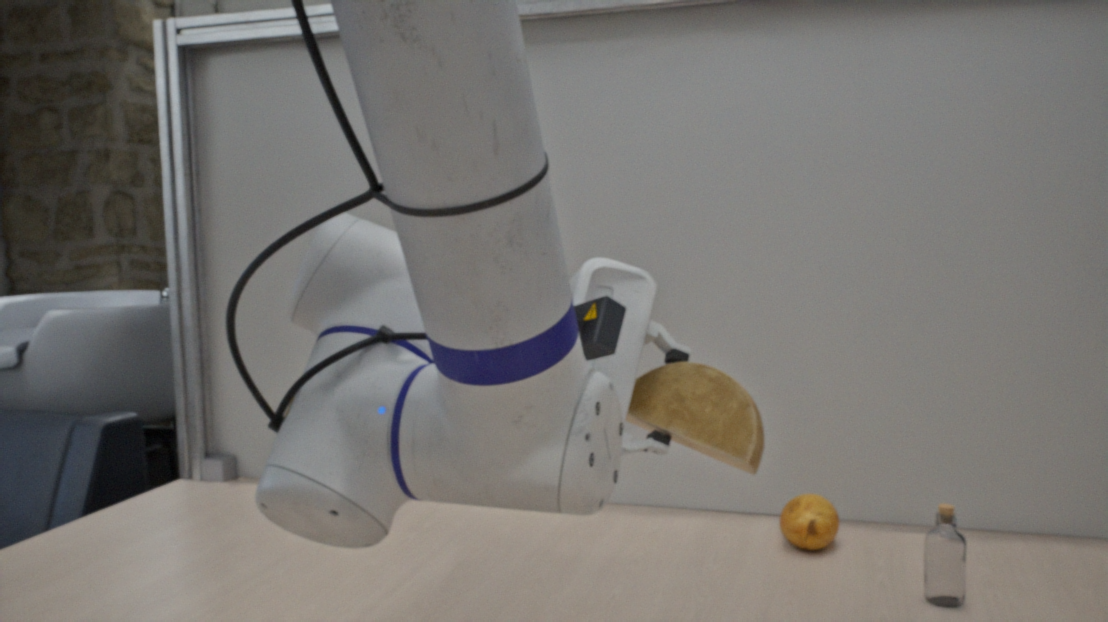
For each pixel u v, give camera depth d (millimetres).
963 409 1191
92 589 1059
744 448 768
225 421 1524
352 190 1415
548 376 596
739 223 1251
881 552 1126
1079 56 1115
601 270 825
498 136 516
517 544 1179
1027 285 1155
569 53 1296
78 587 1065
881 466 1227
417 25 476
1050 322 1152
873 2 1176
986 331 1174
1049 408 1162
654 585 1039
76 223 3069
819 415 1244
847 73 1193
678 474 1309
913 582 1033
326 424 668
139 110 3093
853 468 1238
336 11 497
